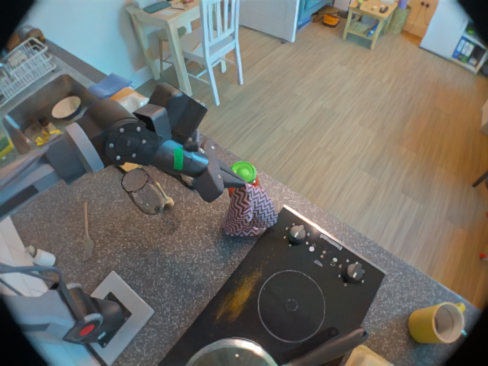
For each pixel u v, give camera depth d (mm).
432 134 1947
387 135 1946
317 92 2264
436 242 1434
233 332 469
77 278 535
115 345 451
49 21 1457
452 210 1551
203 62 1890
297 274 530
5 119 903
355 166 1781
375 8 2462
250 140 1949
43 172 202
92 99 1003
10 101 958
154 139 282
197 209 632
